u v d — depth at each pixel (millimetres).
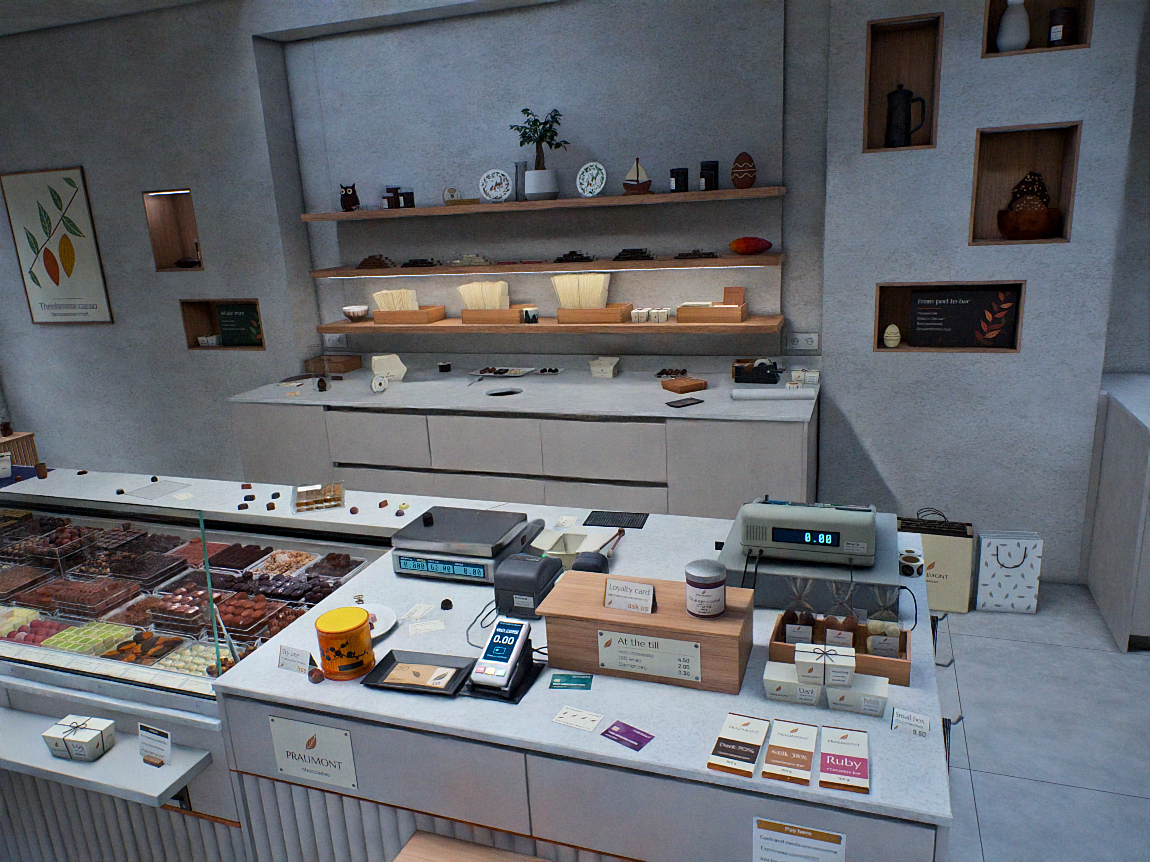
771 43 3871
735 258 3878
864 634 1746
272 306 4940
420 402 4075
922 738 1464
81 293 5416
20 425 5966
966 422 3803
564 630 1715
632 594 1704
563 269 4177
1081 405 3625
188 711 1837
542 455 3910
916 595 1973
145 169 4984
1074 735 2798
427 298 4844
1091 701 2973
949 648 3362
